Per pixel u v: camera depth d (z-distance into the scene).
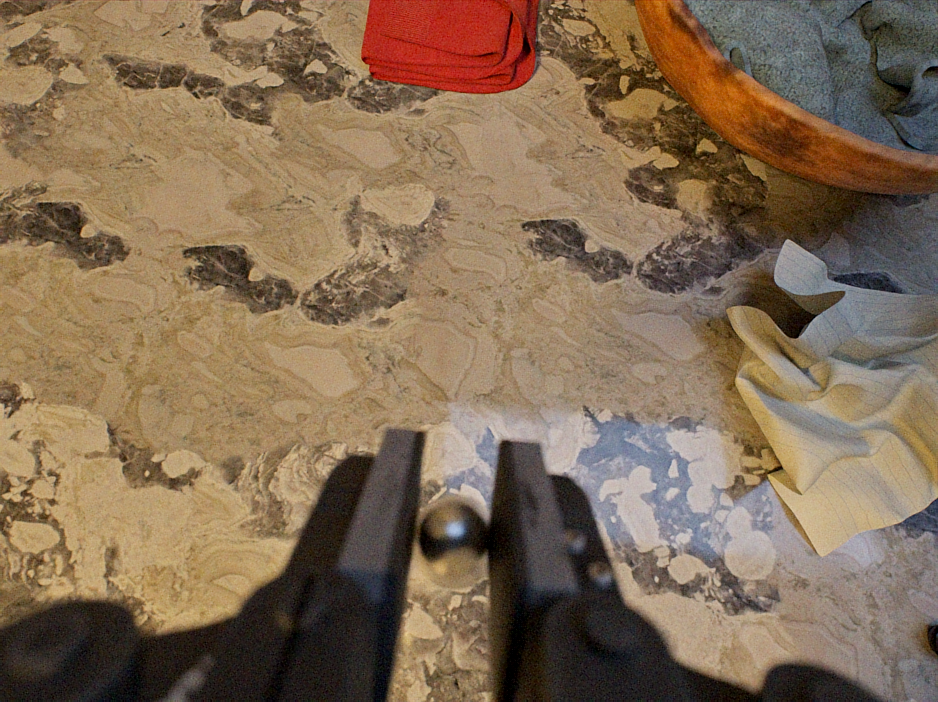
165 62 0.419
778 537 0.336
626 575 0.324
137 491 0.323
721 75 0.327
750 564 0.330
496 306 0.373
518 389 0.355
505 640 0.063
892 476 0.349
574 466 0.342
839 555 0.335
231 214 0.383
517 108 0.426
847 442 0.323
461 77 0.424
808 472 0.306
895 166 0.303
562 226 0.395
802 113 0.307
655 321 0.376
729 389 0.364
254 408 0.342
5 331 0.348
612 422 0.352
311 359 0.354
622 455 0.346
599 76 0.440
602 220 0.399
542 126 0.422
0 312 0.352
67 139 0.394
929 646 0.322
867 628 0.323
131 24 0.428
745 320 0.342
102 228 0.374
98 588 0.307
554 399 0.355
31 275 0.361
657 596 0.321
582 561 0.070
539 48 0.445
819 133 0.305
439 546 0.064
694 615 0.319
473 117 0.421
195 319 0.358
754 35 0.349
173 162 0.393
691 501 0.340
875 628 0.323
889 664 0.318
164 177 0.389
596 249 0.391
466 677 0.303
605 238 0.394
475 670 0.304
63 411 0.335
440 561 0.075
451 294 0.374
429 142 0.411
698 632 0.317
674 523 0.335
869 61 0.398
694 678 0.055
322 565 0.064
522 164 0.410
